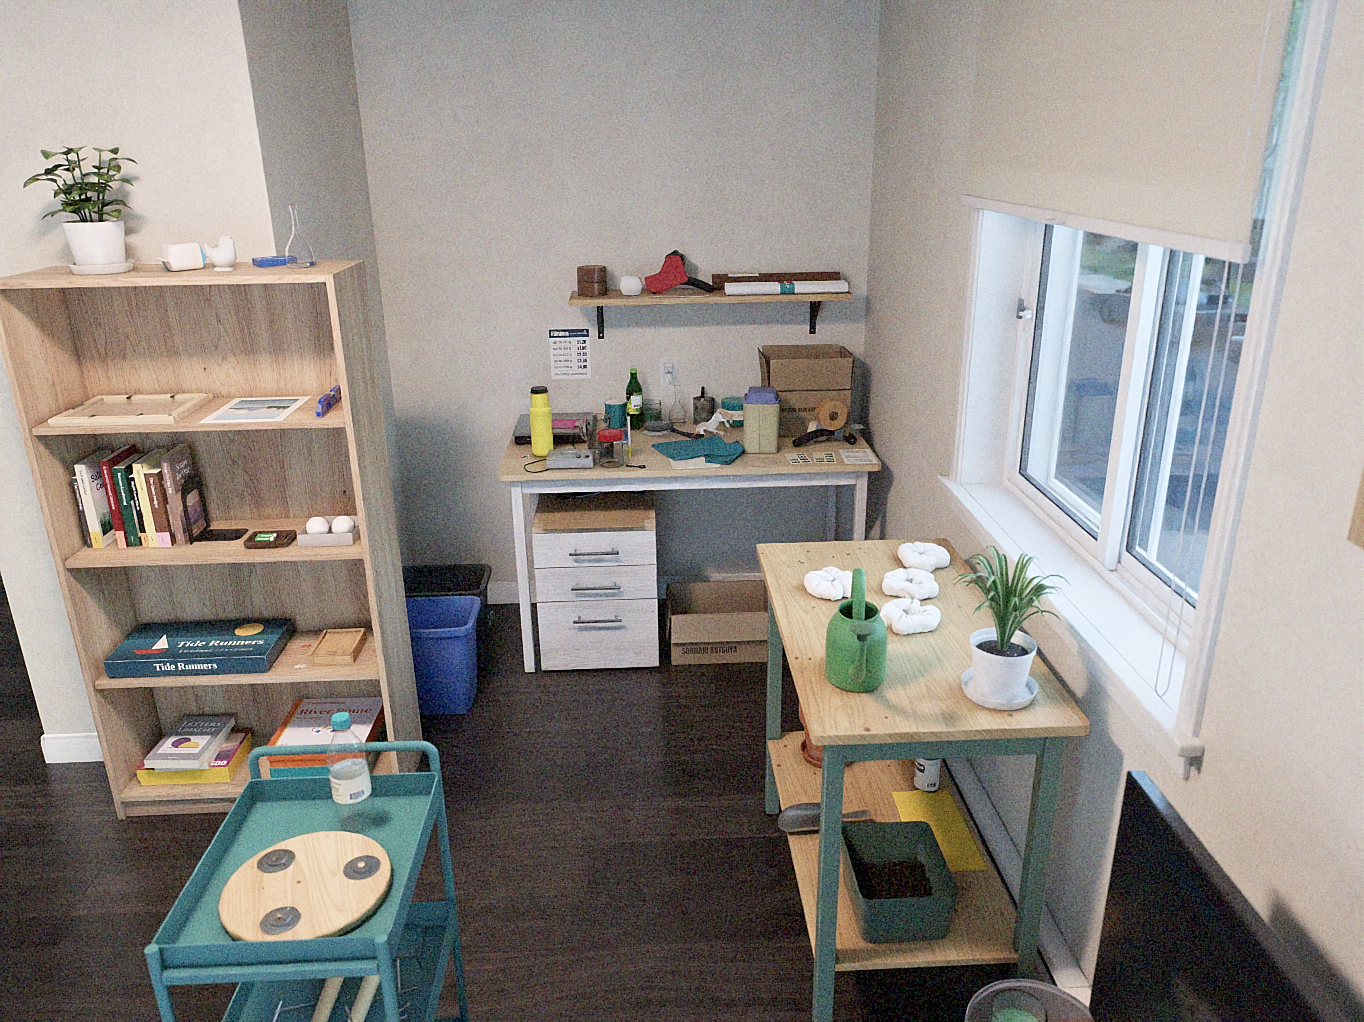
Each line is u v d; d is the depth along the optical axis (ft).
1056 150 6.436
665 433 12.133
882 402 11.840
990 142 7.624
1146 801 4.345
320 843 5.601
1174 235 5.001
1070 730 5.936
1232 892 3.787
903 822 7.337
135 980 7.624
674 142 11.800
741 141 11.830
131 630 9.661
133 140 8.366
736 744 10.462
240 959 4.803
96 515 8.756
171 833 9.242
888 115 11.167
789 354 12.588
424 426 12.841
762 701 11.248
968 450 8.906
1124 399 6.751
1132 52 5.431
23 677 11.993
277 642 9.341
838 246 12.298
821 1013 6.738
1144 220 5.347
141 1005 7.402
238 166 8.473
